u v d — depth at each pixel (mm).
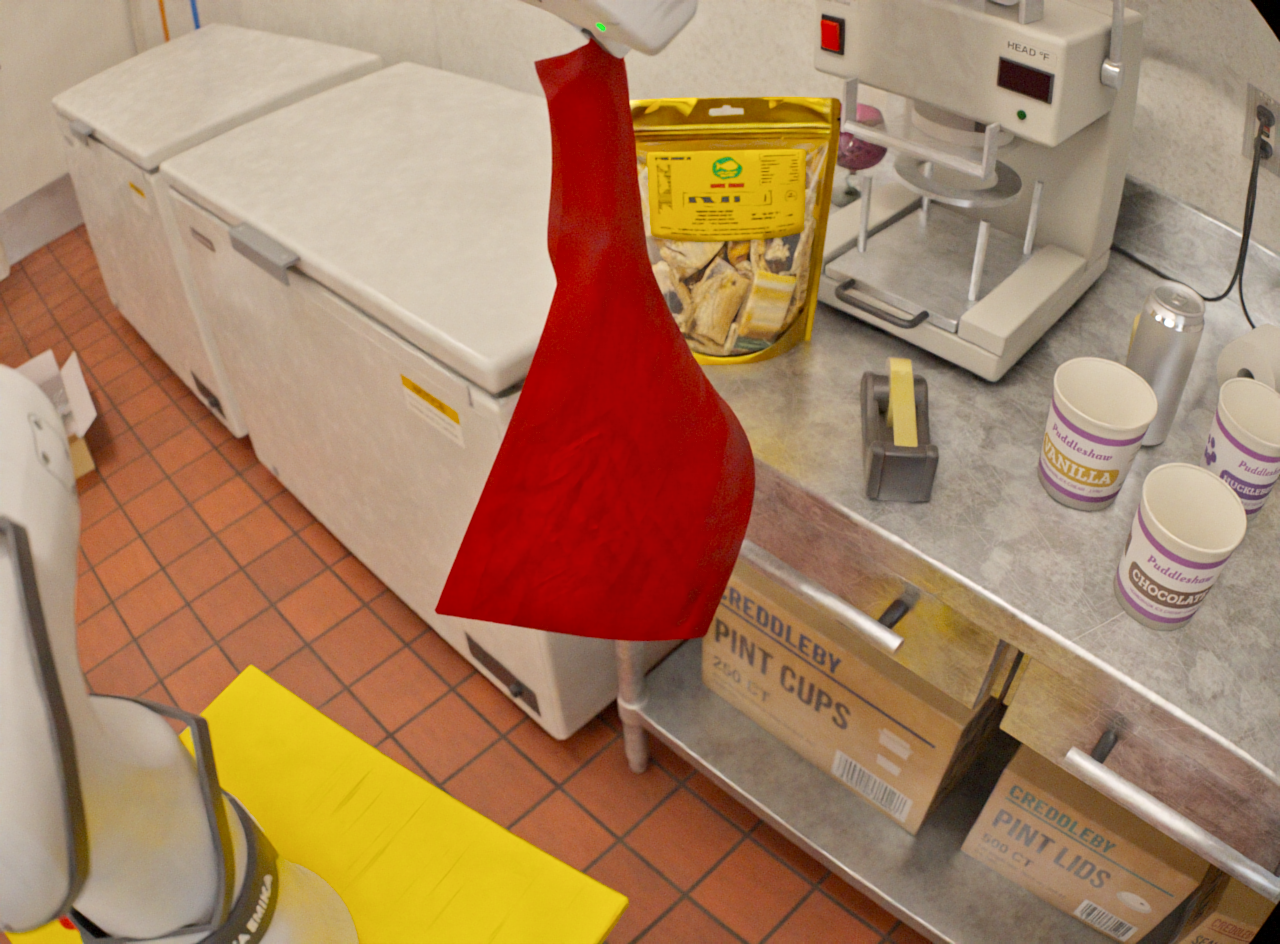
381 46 2213
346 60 1983
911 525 774
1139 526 647
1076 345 957
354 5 2198
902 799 1221
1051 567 729
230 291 1648
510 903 531
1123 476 747
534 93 1896
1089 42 709
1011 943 1101
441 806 583
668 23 393
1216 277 1030
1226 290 971
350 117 1674
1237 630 658
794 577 852
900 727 1139
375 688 1755
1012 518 772
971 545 753
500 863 552
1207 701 613
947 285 937
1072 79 710
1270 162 883
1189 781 651
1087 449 726
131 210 1987
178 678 1776
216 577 1982
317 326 1384
